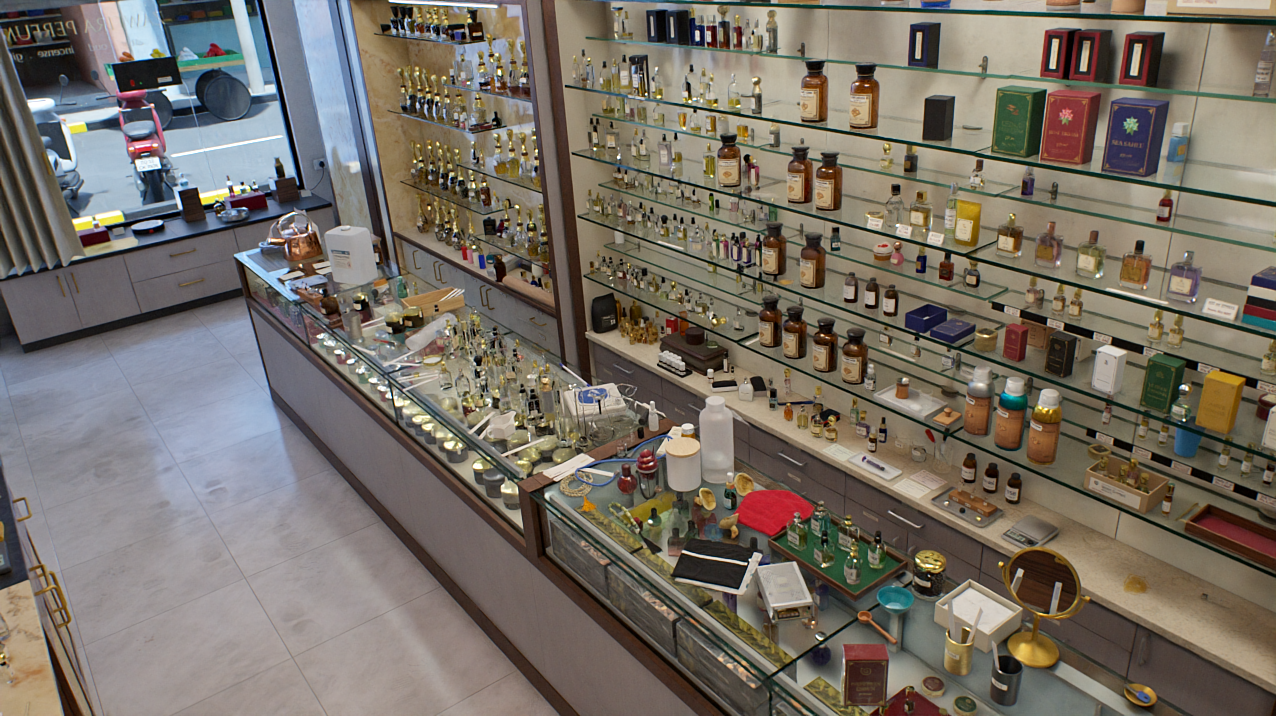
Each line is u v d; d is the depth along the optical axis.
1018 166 2.744
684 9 3.699
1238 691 2.442
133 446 4.908
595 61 4.161
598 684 2.713
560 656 2.891
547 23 4.037
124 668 3.382
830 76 3.209
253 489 4.439
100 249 6.308
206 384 5.548
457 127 5.641
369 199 6.348
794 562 2.248
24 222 5.842
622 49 4.102
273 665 3.345
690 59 3.762
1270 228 2.259
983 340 2.755
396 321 3.771
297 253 4.756
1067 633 2.833
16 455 4.904
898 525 3.286
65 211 5.972
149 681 3.313
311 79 6.548
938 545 3.156
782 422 3.661
